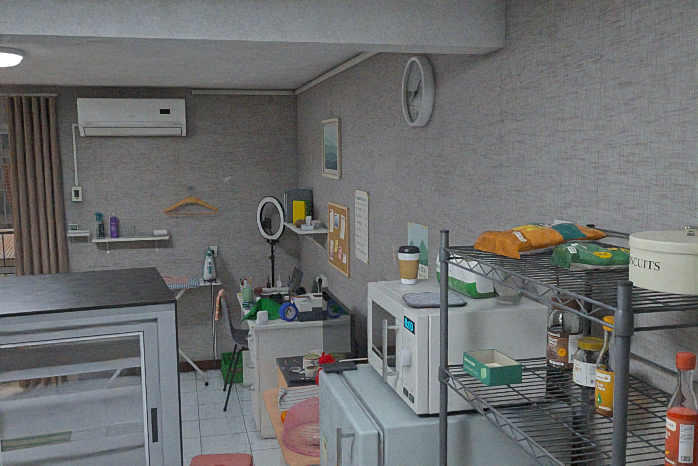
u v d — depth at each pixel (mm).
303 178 5672
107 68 4293
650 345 1508
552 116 1866
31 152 5250
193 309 5850
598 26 1648
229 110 5734
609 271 1239
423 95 2706
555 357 1570
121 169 5589
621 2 1560
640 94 1508
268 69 4433
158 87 5532
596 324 1703
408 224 3086
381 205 3492
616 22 1581
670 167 1425
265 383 4429
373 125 3579
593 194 1695
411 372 1702
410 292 1916
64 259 5401
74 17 1831
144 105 5386
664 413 1472
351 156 4062
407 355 1695
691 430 1048
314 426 2765
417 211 2963
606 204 1644
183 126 5486
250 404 5098
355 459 1671
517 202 2079
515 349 1718
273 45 2036
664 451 1149
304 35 1976
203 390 5412
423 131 2853
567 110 1793
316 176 5128
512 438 1267
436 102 2697
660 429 1486
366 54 3591
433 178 2761
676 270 1030
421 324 1654
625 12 1548
